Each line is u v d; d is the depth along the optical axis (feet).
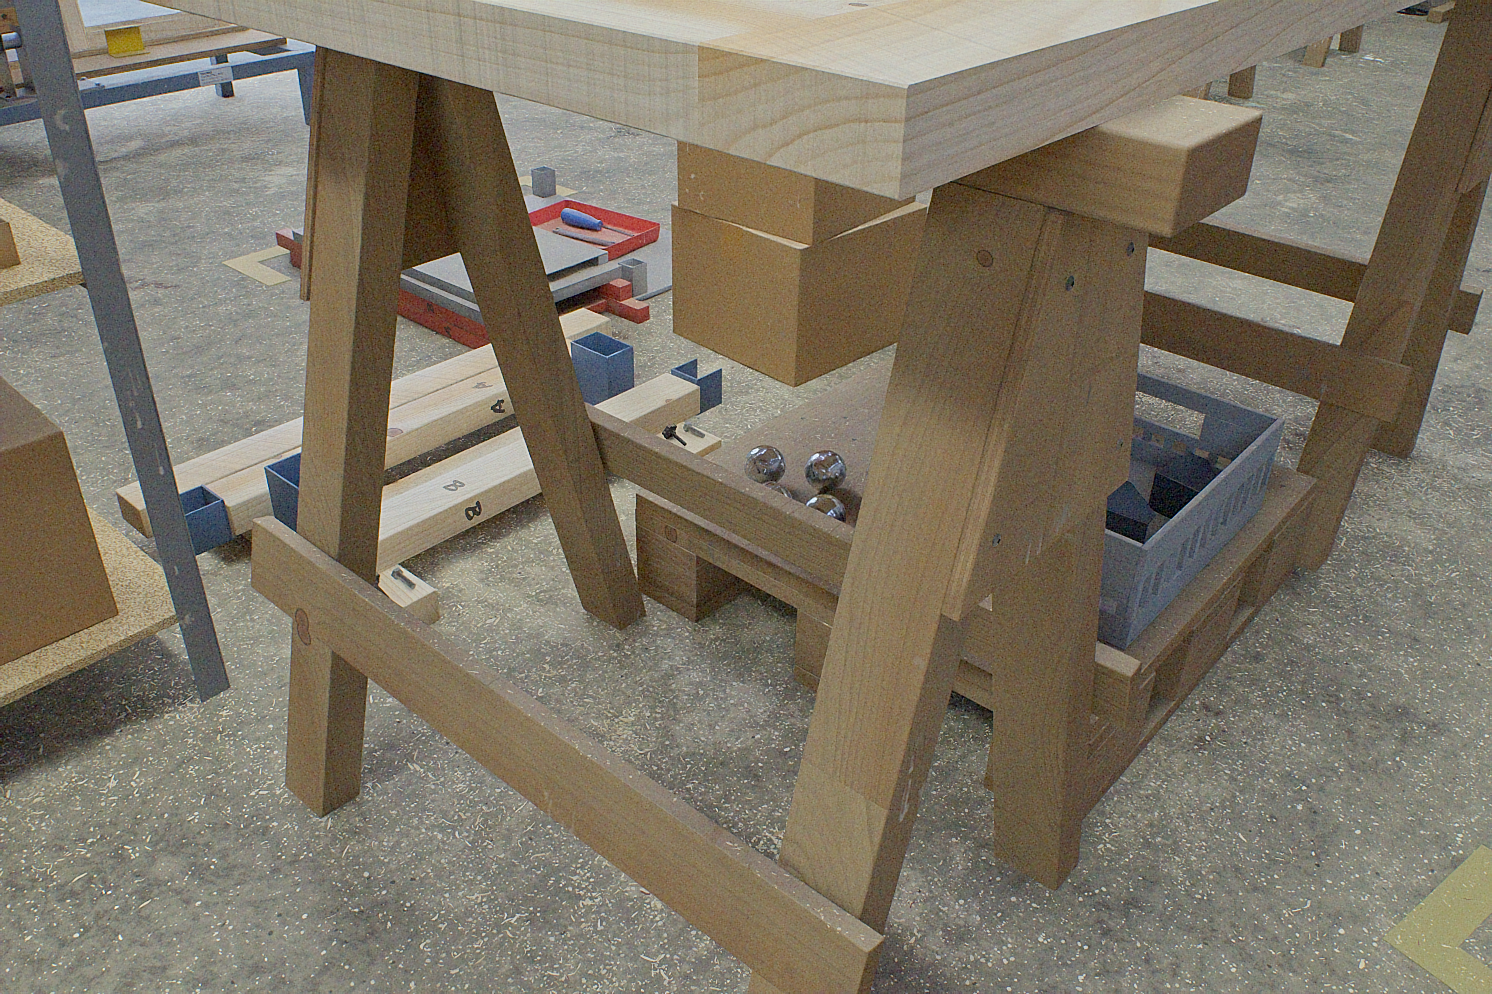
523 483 5.196
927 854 3.796
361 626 3.331
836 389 5.495
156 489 3.884
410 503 4.932
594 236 8.377
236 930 3.482
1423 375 5.693
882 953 3.475
